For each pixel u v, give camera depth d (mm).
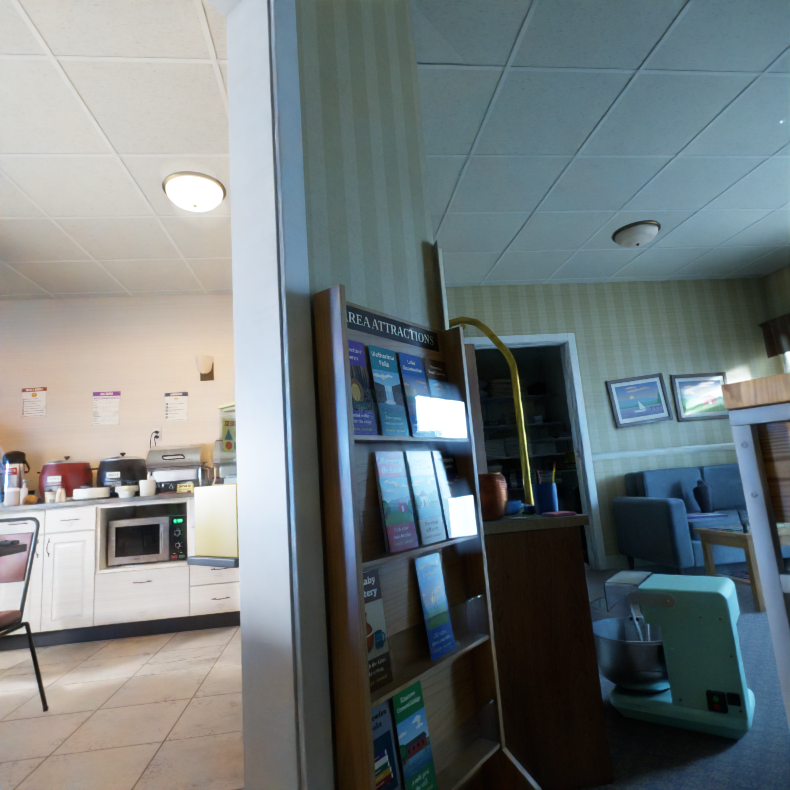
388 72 1581
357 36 1479
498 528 1558
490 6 1938
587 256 4325
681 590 1745
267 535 1032
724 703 1628
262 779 978
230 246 3671
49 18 1852
